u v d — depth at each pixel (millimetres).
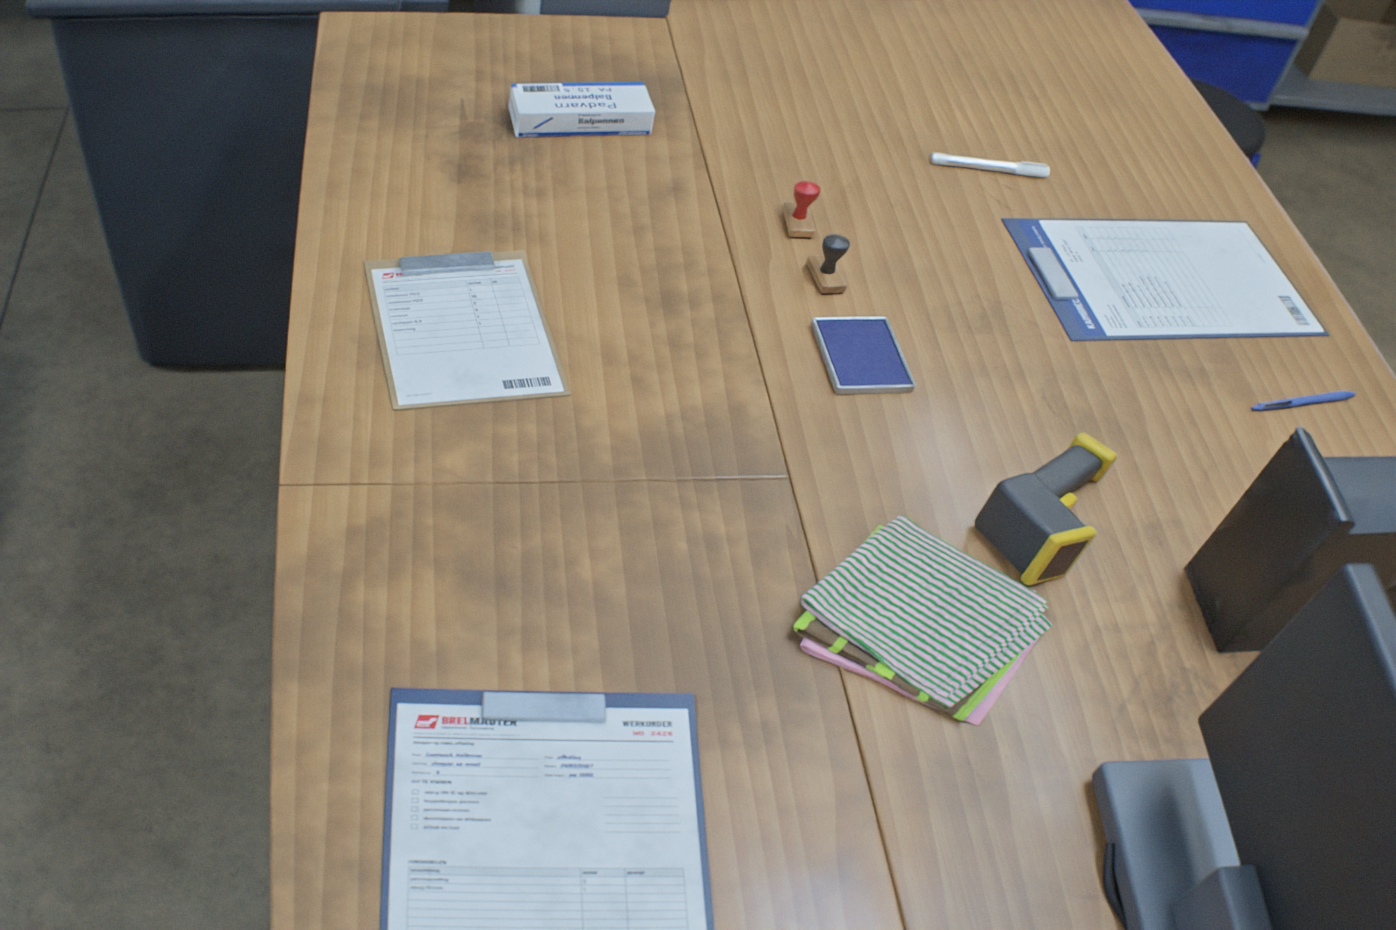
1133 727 1174
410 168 1586
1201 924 968
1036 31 1999
